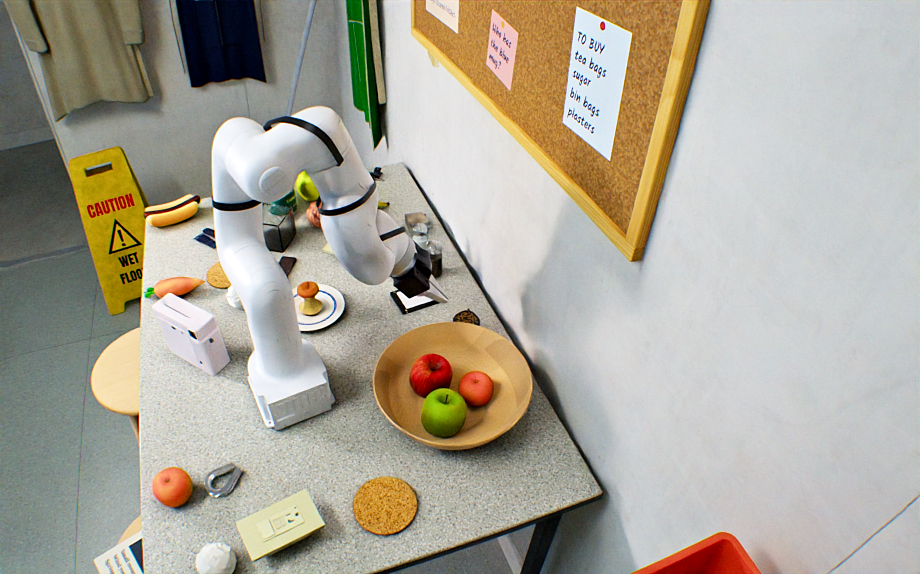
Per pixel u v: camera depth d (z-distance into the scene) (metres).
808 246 0.475
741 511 0.626
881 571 0.449
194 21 2.051
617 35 0.638
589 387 0.929
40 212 2.757
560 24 0.746
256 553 0.788
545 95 0.831
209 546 0.790
